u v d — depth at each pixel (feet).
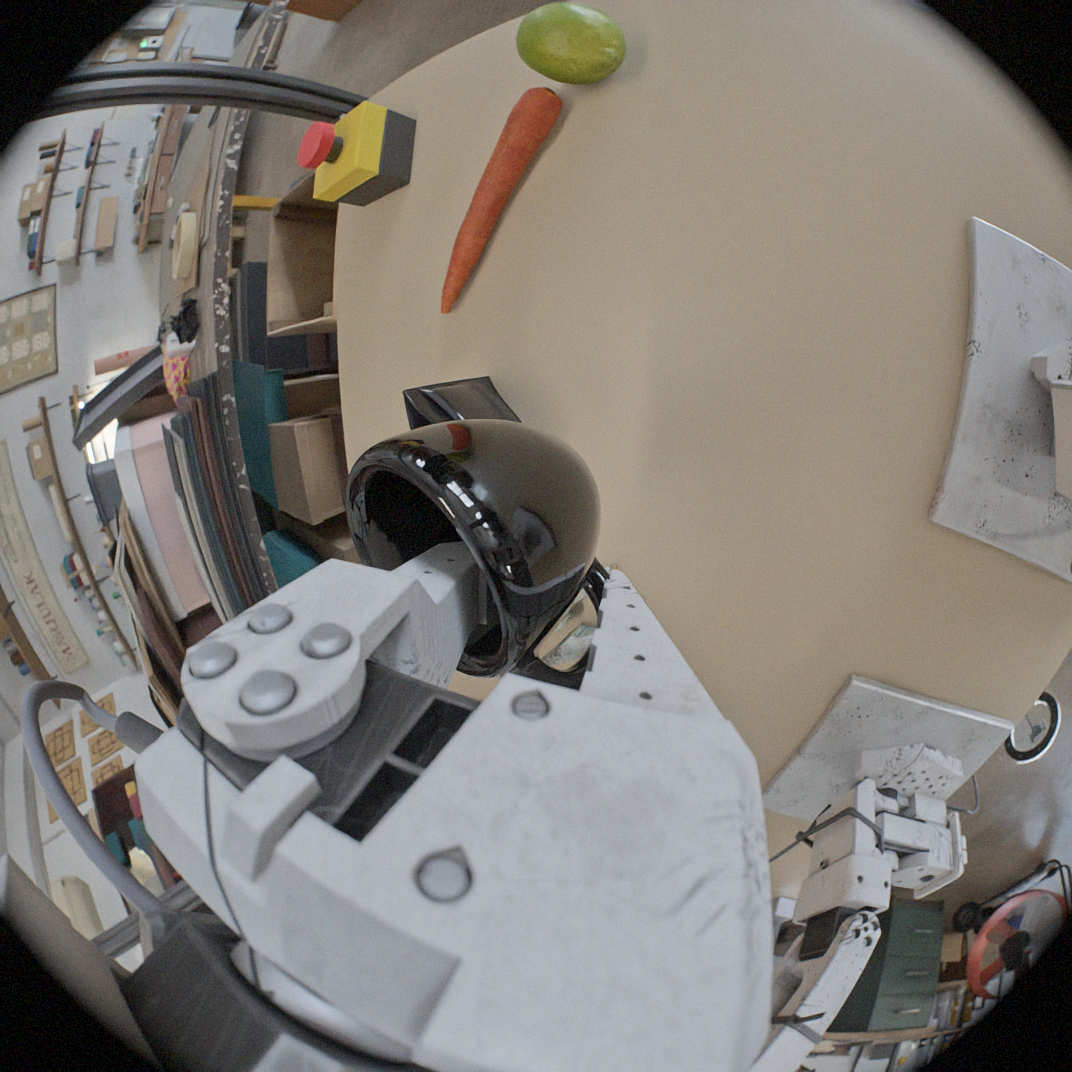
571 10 0.216
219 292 0.914
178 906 0.590
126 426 1.402
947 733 0.424
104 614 6.025
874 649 0.527
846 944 0.216
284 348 2.964
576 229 0.568
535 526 0.237
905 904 2.363
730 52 0.245
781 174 0.346
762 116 0.302
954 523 0.369
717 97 0.318
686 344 0.559
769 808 0.740
